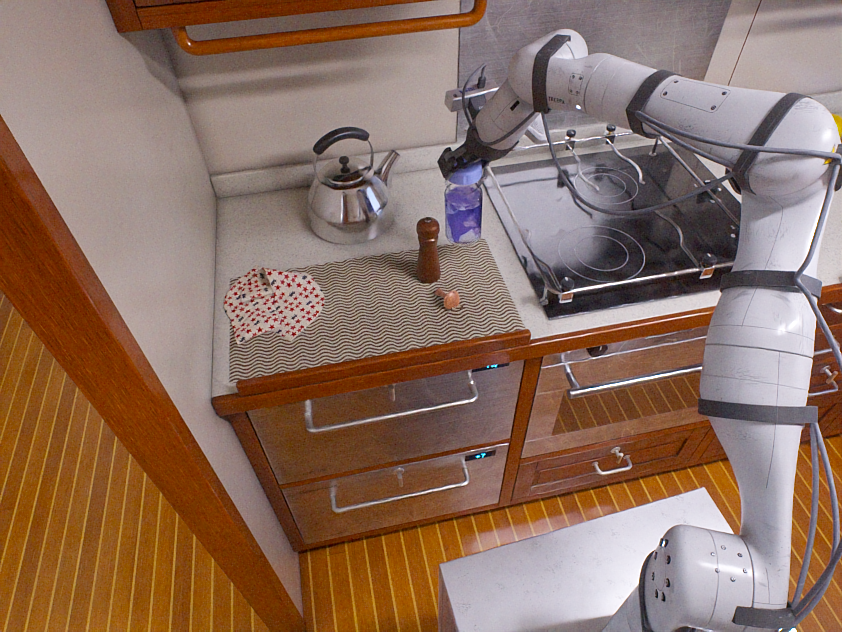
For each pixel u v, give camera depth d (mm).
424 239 1129
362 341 1108
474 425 1349
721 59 1446
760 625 515
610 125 1444
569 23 1293
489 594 831
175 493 899
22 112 531
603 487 1862
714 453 1779
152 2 836
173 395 823
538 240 1284
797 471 1887
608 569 850
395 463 1402
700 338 1281
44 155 559
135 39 944
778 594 518
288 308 1162
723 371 552
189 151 1201
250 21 1157
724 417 545
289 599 1423
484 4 955
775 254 575
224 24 1151
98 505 1852
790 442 529
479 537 1763
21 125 525
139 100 907
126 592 1676
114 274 683
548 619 808
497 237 1303
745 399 535
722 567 530
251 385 1008
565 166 1470
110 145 744
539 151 1513
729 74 1483
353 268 1242
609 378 1323
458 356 1073
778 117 531
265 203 1400
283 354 1091
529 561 860
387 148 1430
